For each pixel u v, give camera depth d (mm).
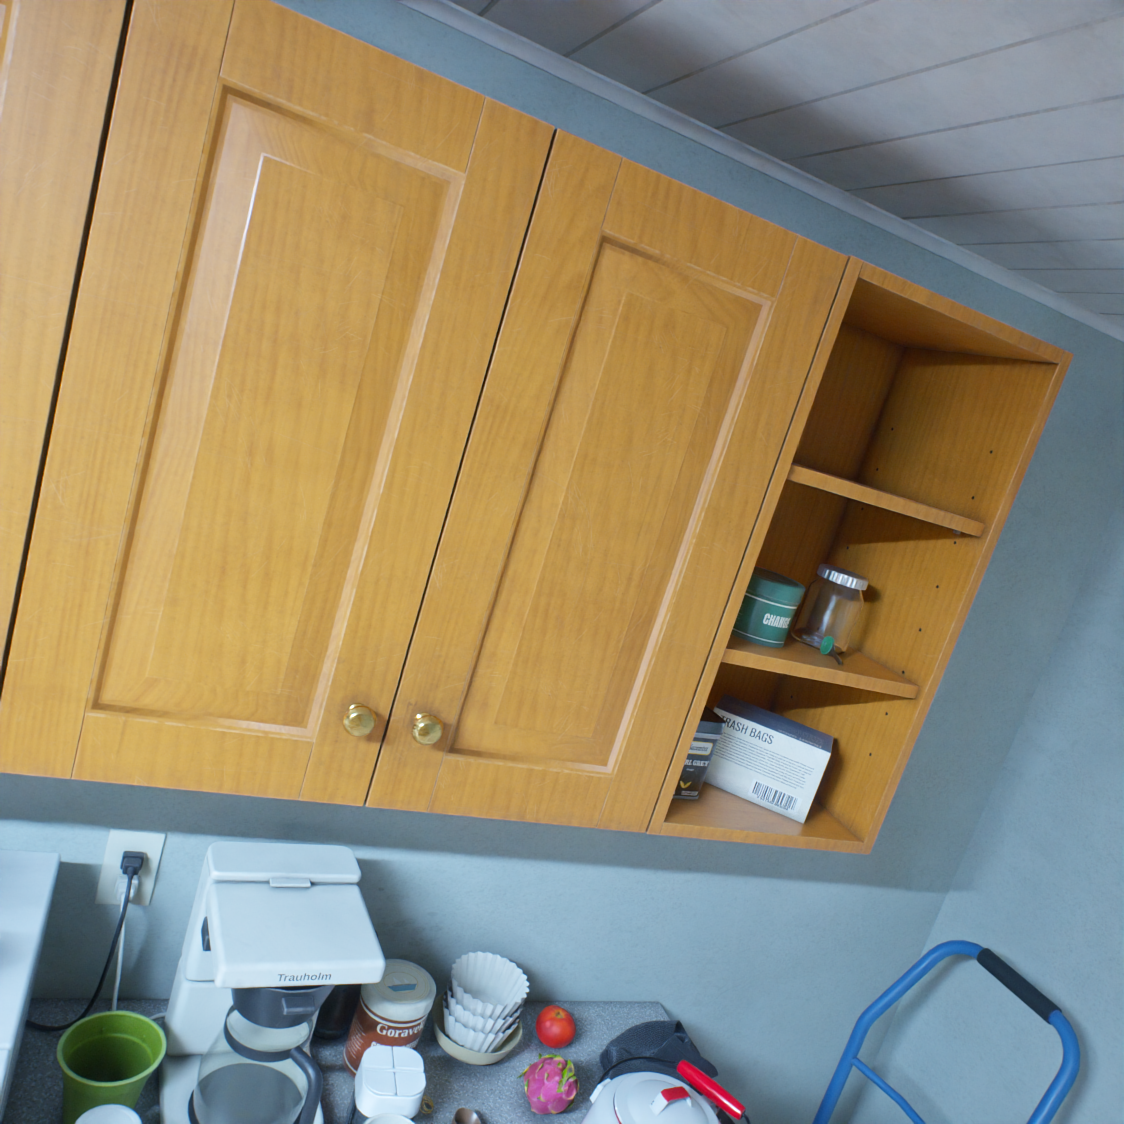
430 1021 1462
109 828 1242
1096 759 1663
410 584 948
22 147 727
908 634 1298
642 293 944
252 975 1014
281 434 861
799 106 1056
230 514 866
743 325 998
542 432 950
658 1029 1590
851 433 1432
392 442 899
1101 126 867
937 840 1832
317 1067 1088
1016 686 1779
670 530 1041
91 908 1266
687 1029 1744
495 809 1066
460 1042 1381
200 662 898
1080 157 951
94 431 805
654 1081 1153
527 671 1027
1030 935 1711
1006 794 1813
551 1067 1322
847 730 1369
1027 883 1736
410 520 928
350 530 917
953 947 1666
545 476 971
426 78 813
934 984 1876
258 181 792
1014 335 1123
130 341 794
